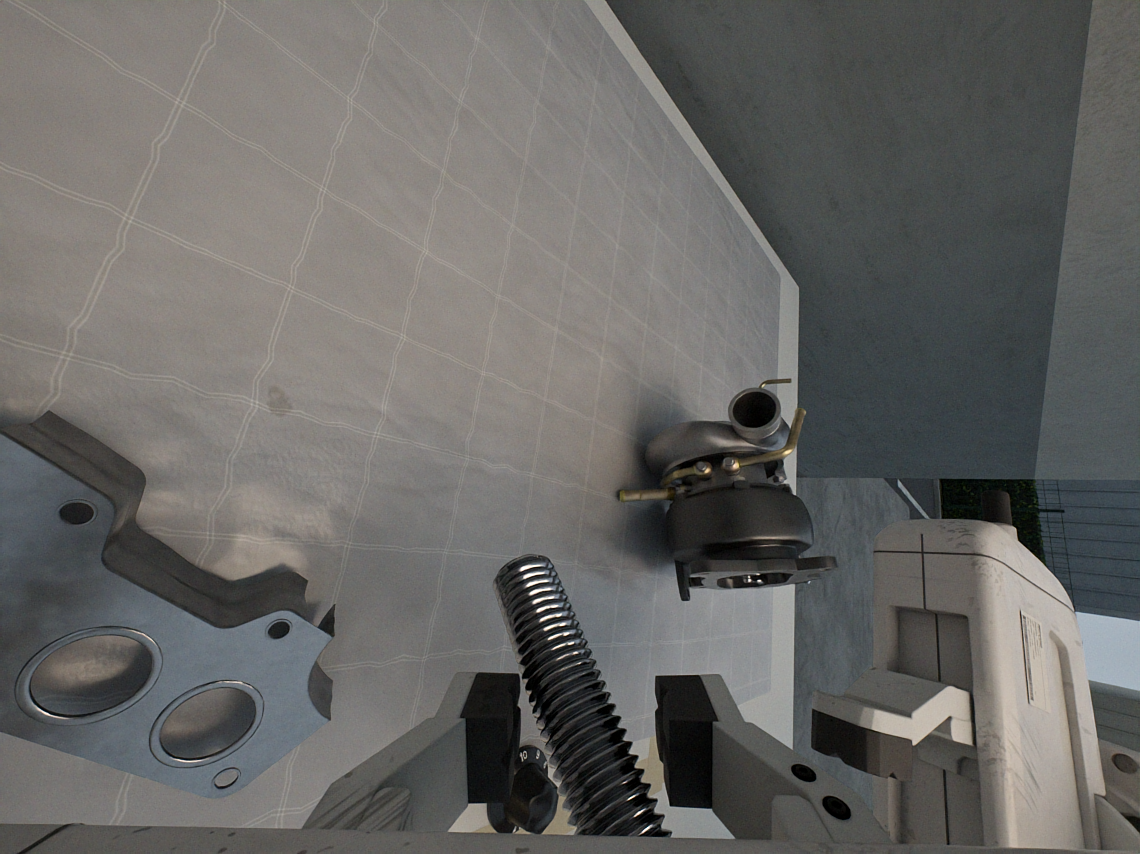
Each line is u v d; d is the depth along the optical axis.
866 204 0.811
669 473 0.472
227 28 0.254
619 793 0.083
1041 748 0.130
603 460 0.466
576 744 0.089
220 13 0.252
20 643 0.167
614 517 0.473
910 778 0.113
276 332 0.260
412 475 0.314
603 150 0.505
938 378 1.369
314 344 0.274
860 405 1.652
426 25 0.349
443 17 0.360
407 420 0.314
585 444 0.448
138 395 0.216
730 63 0.625
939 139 0.679
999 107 0.624
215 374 0.238
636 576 0.493
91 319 0.207
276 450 0.256
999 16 0.531
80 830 0.056
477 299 0.365
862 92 0.633
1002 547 0.144
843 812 0.064
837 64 0.605
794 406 0.928
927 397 1.503
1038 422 1.548
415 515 0.313
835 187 0.787
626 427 0.499
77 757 0.195
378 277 0.306
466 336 0.354
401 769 0.074
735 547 0.399
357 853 0.052
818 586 3.623
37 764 0.187
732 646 0.647
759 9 0.561
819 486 3.842
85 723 0.181
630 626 0.479
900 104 0.640
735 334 0.734
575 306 0.452
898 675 0.136
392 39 0.327
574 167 0.466
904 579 0.156
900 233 0.861
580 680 0.097
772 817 0.066
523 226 0.408
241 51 0.258
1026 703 0.131
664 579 0.532
